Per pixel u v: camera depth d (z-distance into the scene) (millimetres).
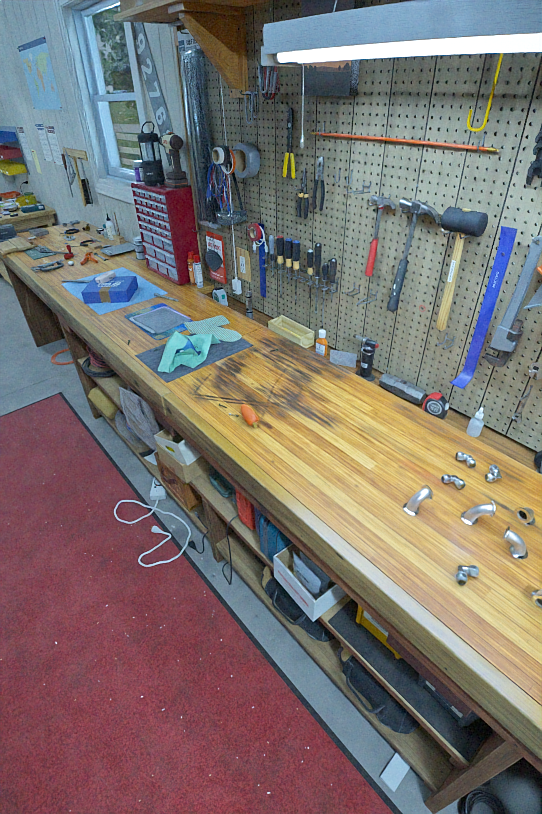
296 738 1398
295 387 1459
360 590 942
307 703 1486
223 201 1735
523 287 1028
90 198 3002
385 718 1251
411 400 1417
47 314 3543
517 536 907
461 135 1013
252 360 1605
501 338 1119
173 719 1448
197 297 2091
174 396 1433
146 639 1672
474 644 779
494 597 850
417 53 784
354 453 1196
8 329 3912
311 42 850
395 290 1311
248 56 1406
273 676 1557
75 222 3332
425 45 713
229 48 1386
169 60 1766
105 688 1528
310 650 1495
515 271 1055
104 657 1617
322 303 1651
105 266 2497
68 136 2958
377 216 1270
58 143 3164
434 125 1052
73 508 2208
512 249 1038
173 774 1322
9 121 3926
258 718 1448
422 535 975
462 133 1010
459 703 852
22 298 3354
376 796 1266
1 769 1324
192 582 1868
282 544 1322
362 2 1041
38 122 3317
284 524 1109
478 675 738
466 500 1053
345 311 1574
